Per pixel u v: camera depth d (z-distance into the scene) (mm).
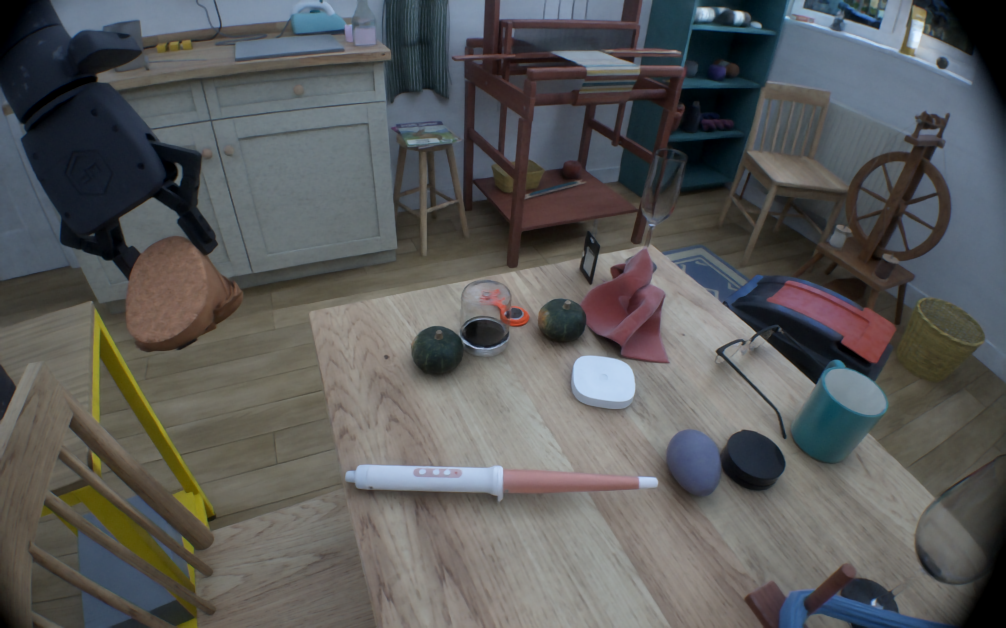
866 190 1920
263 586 712
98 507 580
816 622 436
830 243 2031
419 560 481
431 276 2158
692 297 846
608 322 778
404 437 595
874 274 1877
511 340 740
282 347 1772
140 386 1591
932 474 1424
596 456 586
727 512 532
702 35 2606
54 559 410
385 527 506
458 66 2268
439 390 656
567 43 1976
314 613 688
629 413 639
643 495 547
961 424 1589
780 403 661
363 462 566
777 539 506
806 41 2326
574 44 1989
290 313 1923
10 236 1918
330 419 613
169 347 377
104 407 1511
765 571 479
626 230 2555
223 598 692
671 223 2641
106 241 406
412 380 668
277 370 1683
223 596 694
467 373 683
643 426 623
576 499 541
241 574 723
